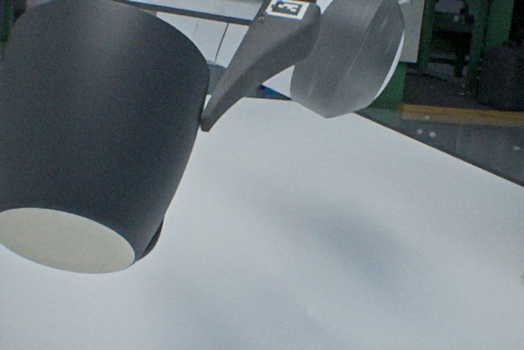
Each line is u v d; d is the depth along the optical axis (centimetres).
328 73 73.6
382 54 74.1
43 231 44.3
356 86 74.4
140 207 43.8
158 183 44.6
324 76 73.8
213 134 154.5
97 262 46.3
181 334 71.3
